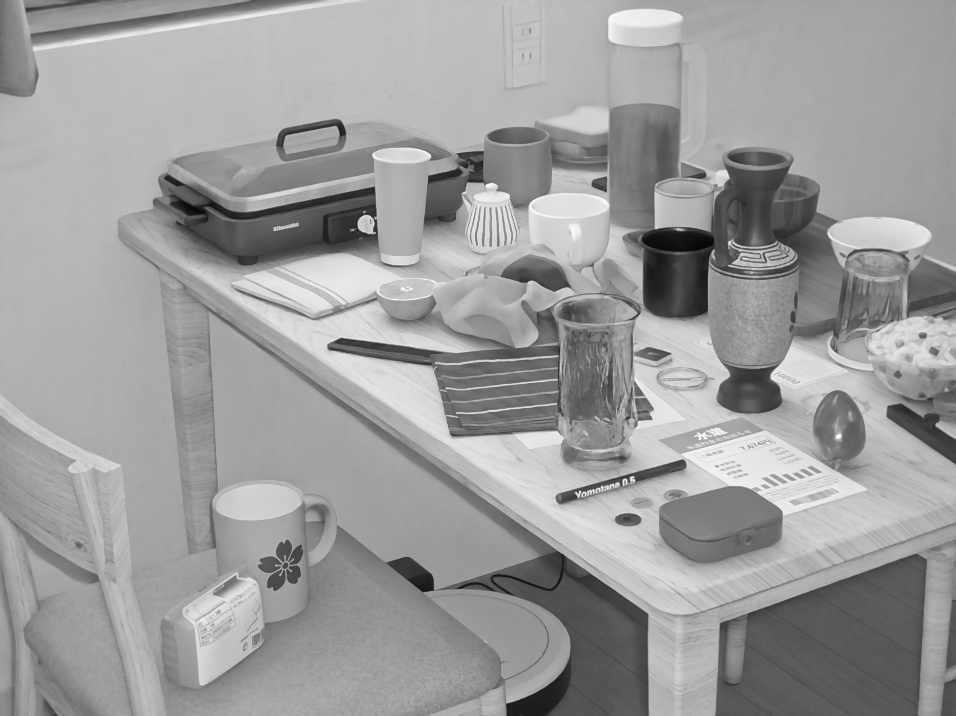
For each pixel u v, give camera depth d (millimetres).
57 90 2546
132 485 2786
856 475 1887
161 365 2750
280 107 2722
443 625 2158
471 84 2873
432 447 1997
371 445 2980
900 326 2041
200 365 2663
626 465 1916
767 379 2026
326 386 2308
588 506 1839
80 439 2721
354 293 2327
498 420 2005
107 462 1791
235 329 2794
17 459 1883
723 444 1951
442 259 2453
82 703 2069
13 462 1893
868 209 3369
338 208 2467
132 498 2793
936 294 2265
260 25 2667
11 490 1917
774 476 1885
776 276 1955
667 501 1845
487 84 2887
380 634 2138
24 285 2606
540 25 2894
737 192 1942
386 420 2071
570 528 1805
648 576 1718
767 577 1736
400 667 2078
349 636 2135
